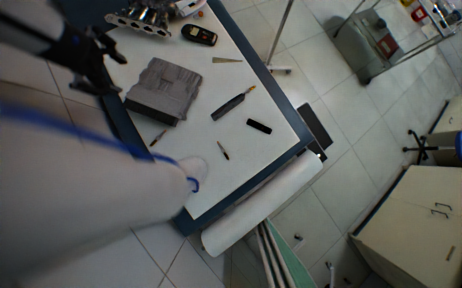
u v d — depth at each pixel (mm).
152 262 338
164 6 503
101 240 96
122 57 320
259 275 902
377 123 1623
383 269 1046
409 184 1319
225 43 603
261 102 599
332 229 1296
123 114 474
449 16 844
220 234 483
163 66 494
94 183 86
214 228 499
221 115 537
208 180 505
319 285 1181
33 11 149
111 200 98
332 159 1410
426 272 693
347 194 1389
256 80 609
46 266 66
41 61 334
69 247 71
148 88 472
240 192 529
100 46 479
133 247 318
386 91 1748
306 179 592
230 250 798
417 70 2011
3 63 261
